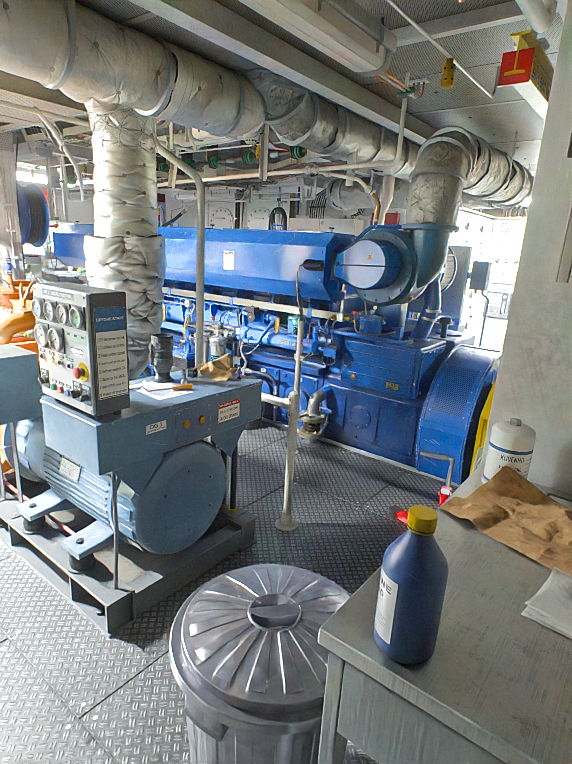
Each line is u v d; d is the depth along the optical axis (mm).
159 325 2660
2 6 1532
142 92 2017
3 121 3254
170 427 1824
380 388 3281
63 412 1685
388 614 691
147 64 1964
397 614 680
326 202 6037
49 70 1757
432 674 685
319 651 1077
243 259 3387
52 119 3125
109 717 1515
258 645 1075
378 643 719
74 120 2706
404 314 3295
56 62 1735
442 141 2692
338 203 5042
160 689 1619
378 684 707
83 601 1972
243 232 3444
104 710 1537
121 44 1866
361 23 1478
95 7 1805
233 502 2399
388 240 2885
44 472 2244
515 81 1616
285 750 1009
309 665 1042
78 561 1919
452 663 705
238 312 3864
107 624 1808
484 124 3090
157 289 2583
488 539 1021
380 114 2633
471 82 2360
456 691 660
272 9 1285
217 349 3927
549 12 1375
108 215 2399
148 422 1735
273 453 3509
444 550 974
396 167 3585
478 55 2040
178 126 3614
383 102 2702
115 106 2227
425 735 672
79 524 2297
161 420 1781
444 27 1736
